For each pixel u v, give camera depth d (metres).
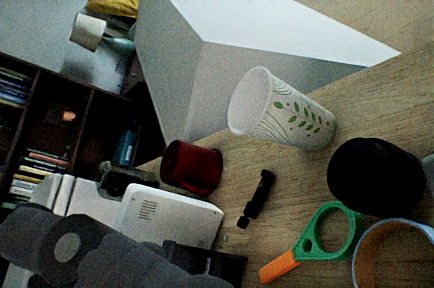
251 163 0.586
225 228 0.593
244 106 0.468
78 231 0.090
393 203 0.331
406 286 0.329
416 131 0.364
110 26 2.754
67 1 2.625
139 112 2.490
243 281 0.518
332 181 0.354
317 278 0.413
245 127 0.458
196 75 0.875
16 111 2.149
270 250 0.490
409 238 0.339
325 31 1.344
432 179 0.321
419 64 0.384
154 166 0.943
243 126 0.458
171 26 1.141
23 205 0.105
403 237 0.344
